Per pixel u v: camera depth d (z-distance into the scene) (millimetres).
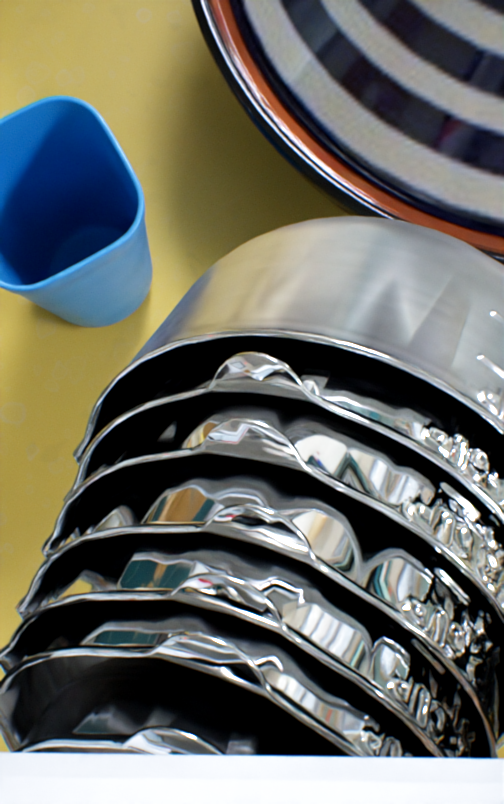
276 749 112
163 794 78
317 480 127
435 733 116
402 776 80
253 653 112
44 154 385
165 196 454
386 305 143
